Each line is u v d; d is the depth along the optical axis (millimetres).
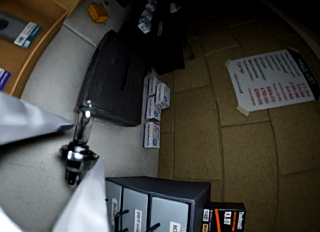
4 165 82
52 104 179
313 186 155
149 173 414
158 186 227
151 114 429
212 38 593
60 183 165
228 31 537
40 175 136
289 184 221
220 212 156
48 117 62
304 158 211
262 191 274
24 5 76
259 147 331
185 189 203
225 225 140
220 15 608
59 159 177
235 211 142
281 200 219
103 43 225
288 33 302
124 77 261
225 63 503
